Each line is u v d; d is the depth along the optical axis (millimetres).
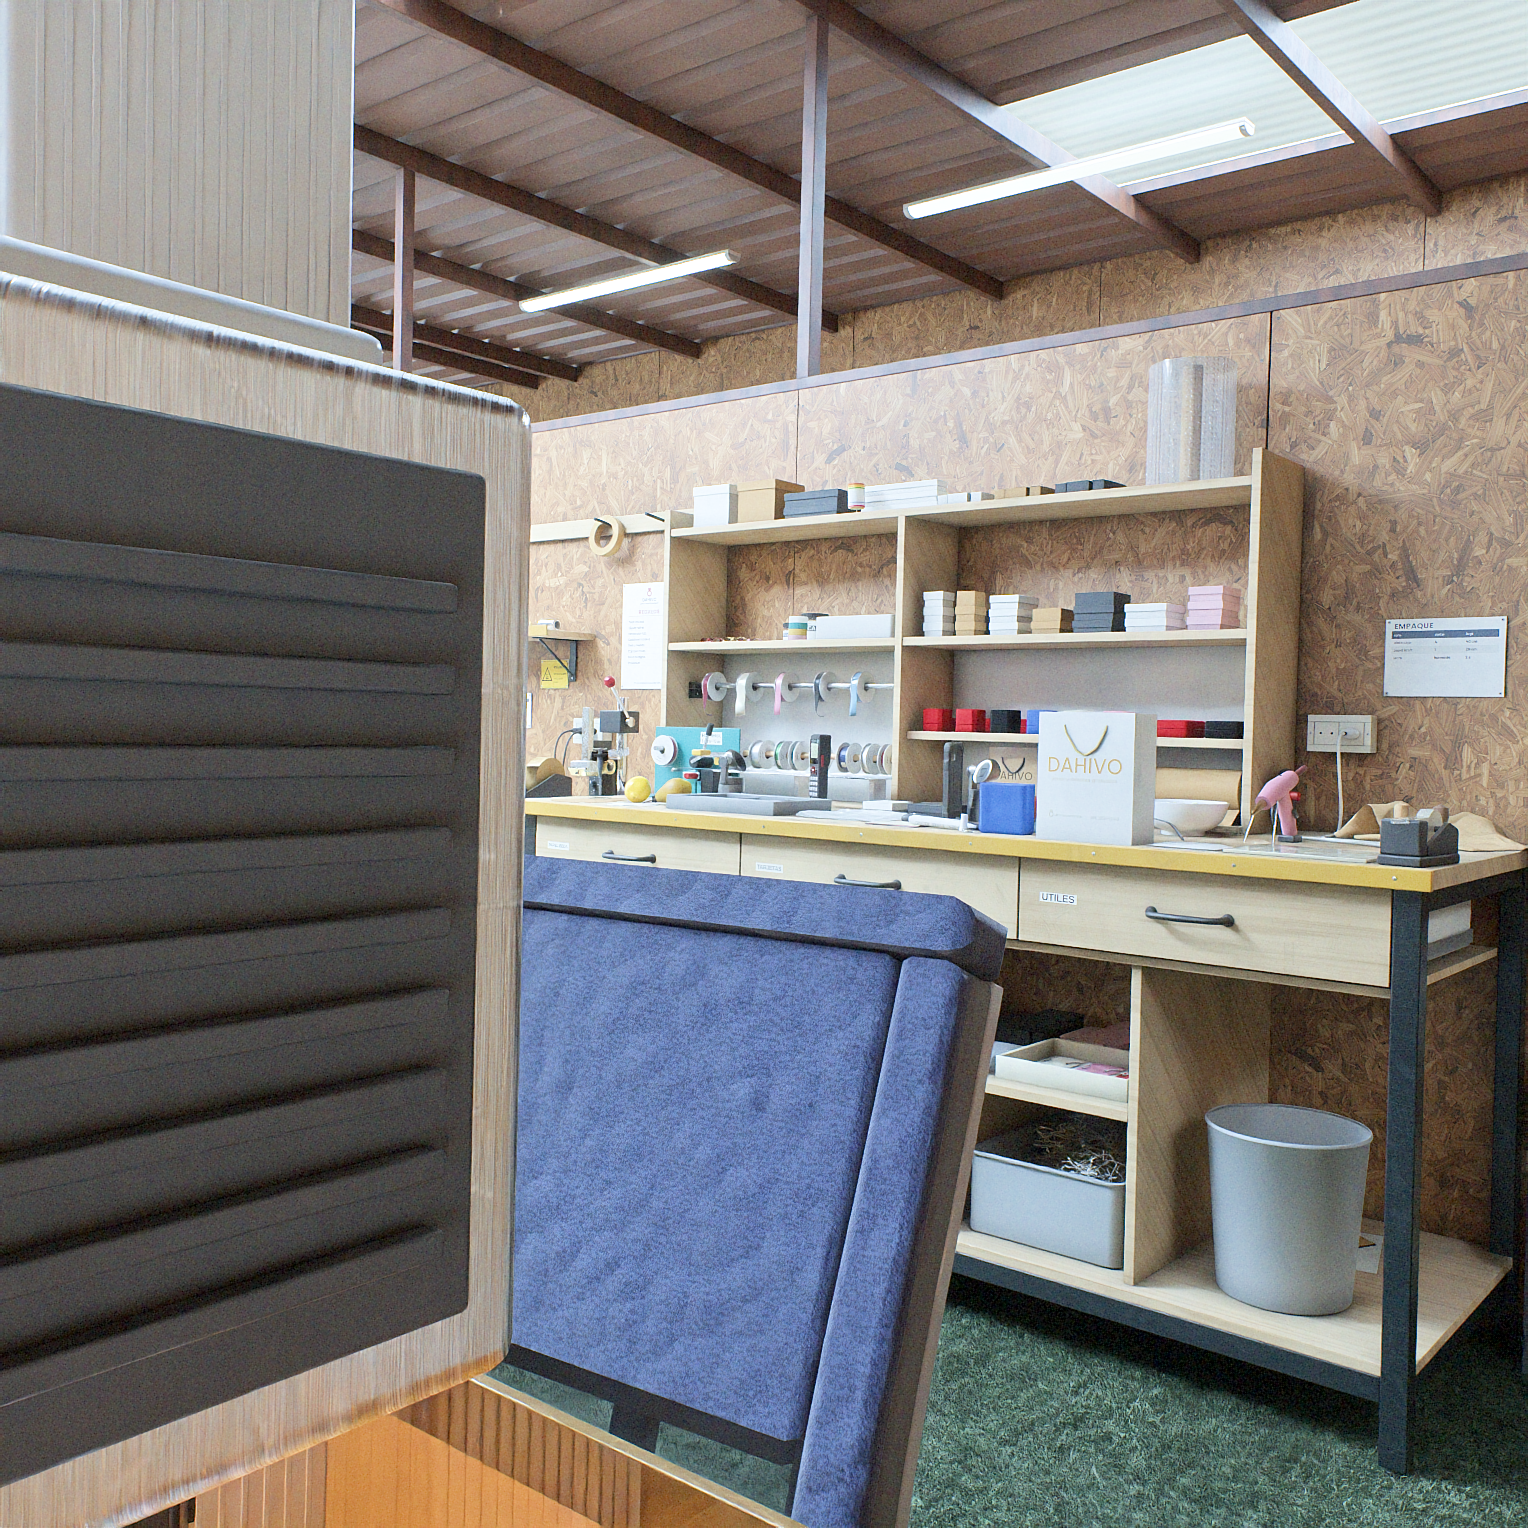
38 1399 117
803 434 3722
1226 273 5508
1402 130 4539
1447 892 2236
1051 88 4288
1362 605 2842
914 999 732
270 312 146
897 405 3538
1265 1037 2873
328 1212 137
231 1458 133
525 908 898
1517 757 2668
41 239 270
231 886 128
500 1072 156
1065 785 2482
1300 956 2229
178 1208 126
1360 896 2173
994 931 755
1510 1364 2541
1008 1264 2558
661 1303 746
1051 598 3271
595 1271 774
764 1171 744
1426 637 2763
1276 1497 2082
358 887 139
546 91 4408
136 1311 123
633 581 4111
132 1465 126
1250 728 2745
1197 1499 2062
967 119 4325
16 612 114
